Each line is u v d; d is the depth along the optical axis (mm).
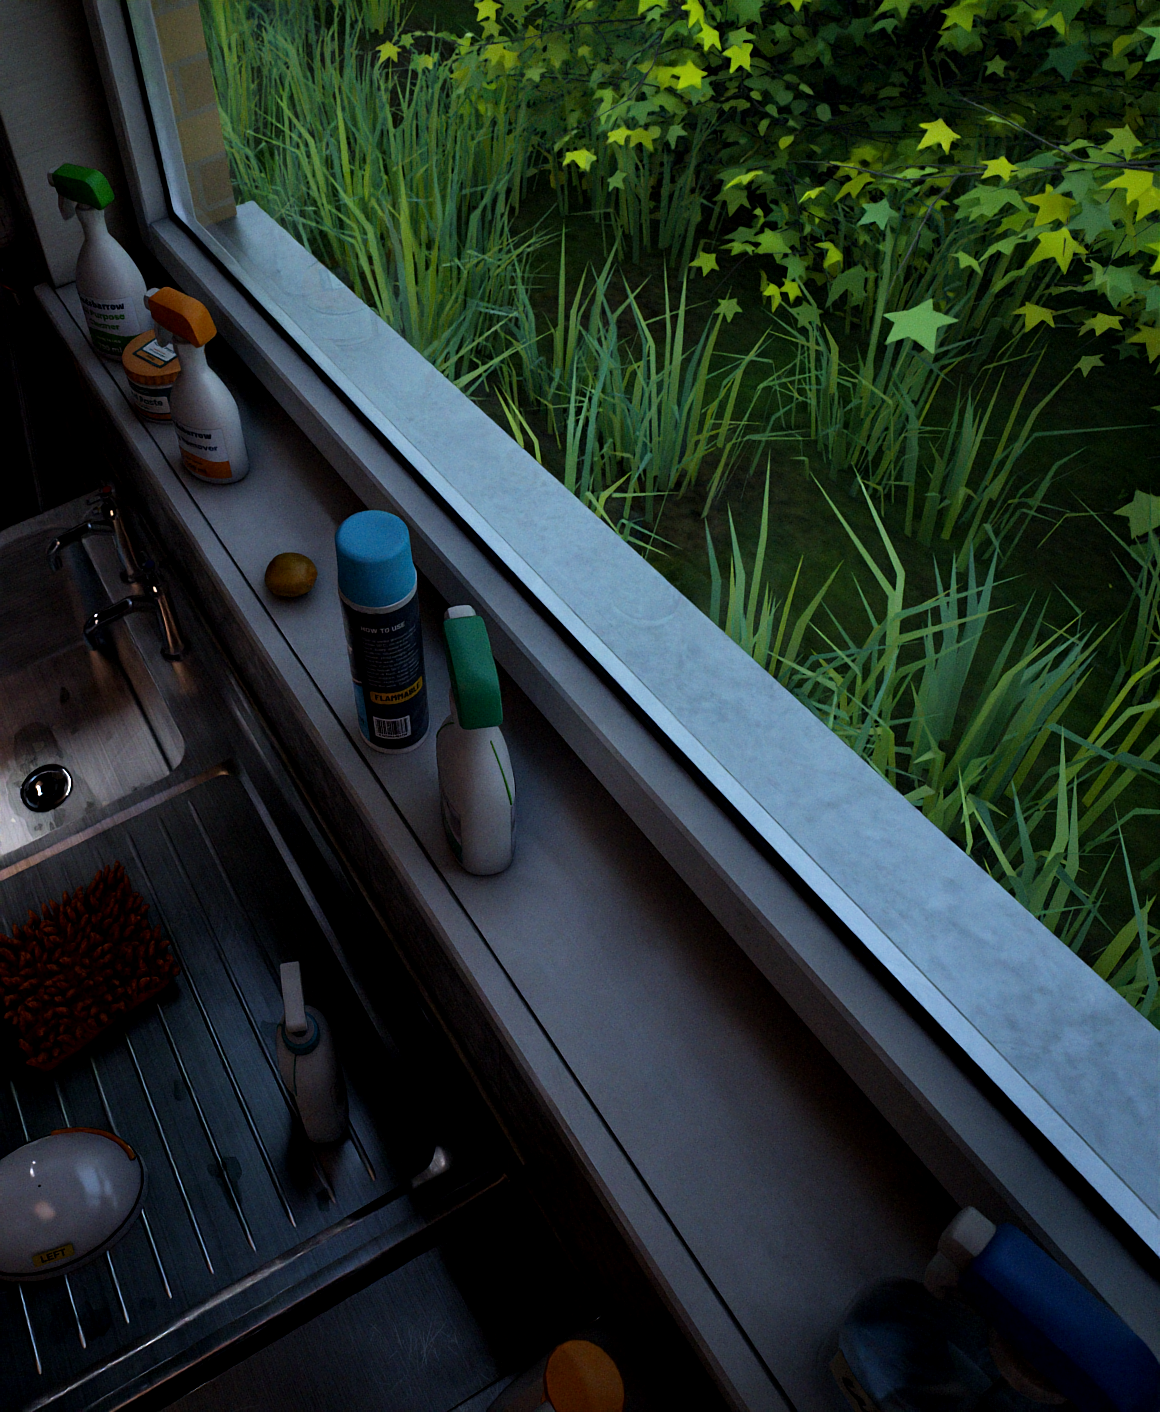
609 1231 909
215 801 1498
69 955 1346
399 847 975
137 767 1890
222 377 1518
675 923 885
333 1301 1102
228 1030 1277
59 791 1883
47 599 2034
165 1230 1142
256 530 1292
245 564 1256
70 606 2063
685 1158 769
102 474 2197
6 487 3466
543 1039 841
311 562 1194
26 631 2054
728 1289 713
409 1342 1034
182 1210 1153
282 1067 1090
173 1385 1051
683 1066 811
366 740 1055
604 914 901
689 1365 847
